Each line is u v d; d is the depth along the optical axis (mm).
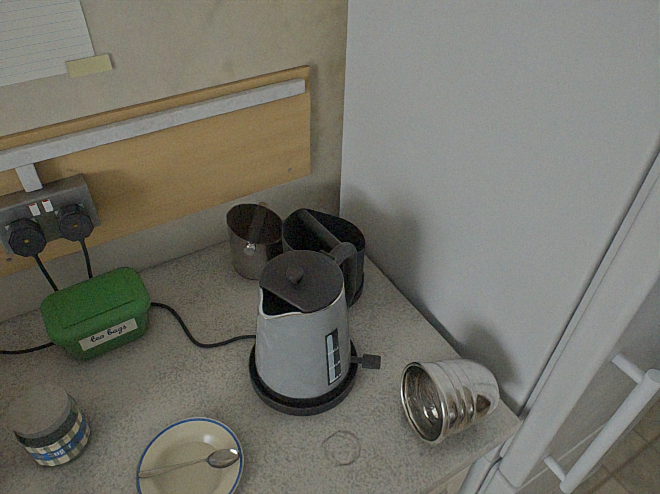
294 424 789
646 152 507
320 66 966
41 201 782
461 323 891
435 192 827
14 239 768
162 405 807
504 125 654
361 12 832
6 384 827
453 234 825
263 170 1026
